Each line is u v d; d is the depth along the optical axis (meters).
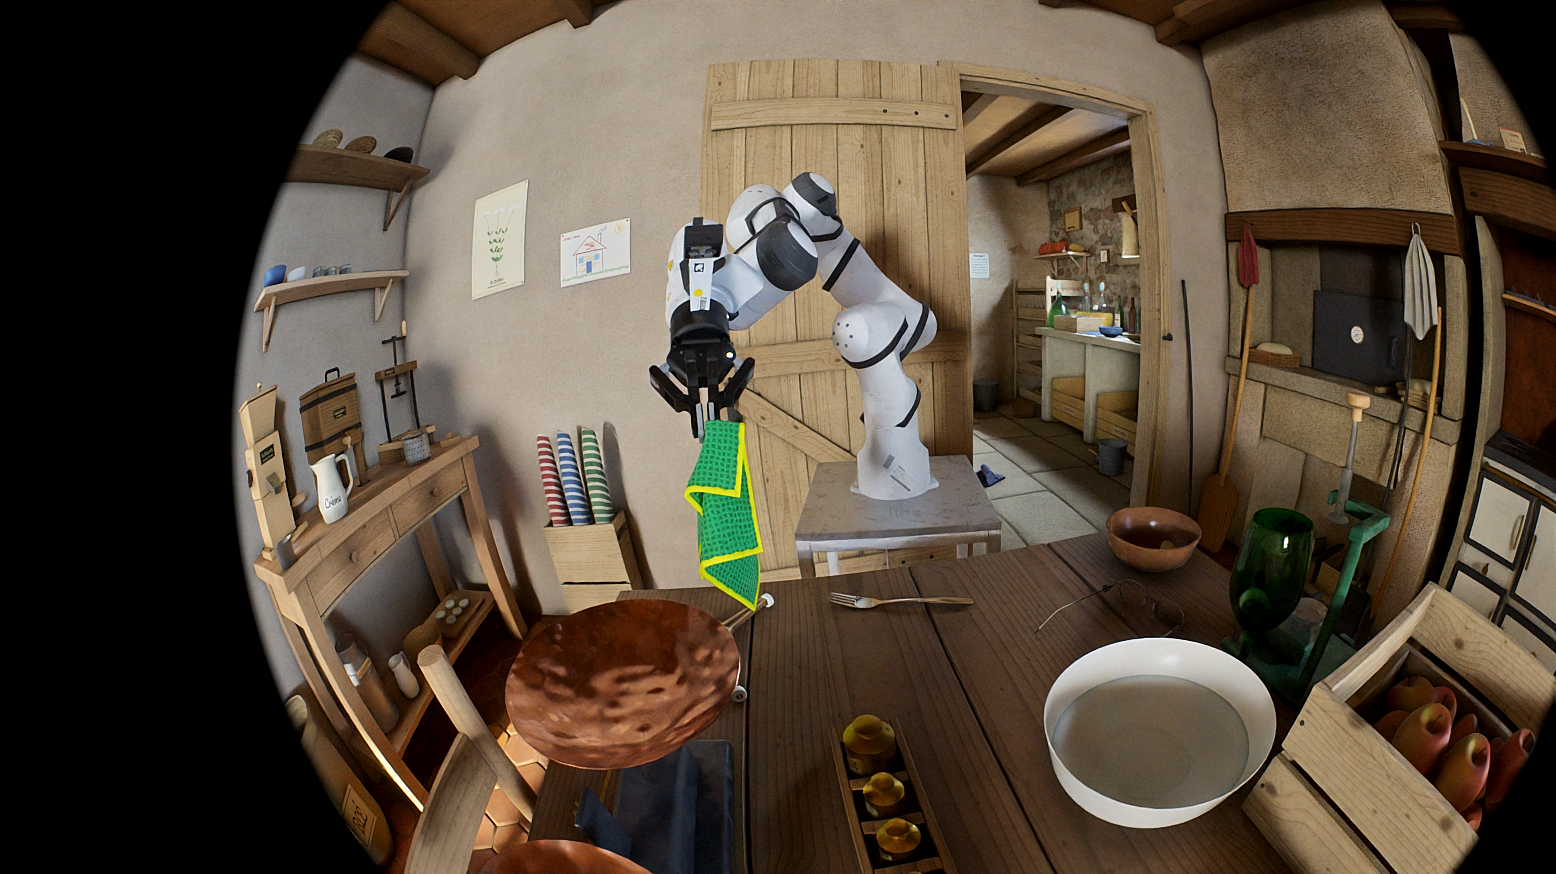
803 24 1.355
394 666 0.710
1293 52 1.095
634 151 1.355
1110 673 0.409
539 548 1.619
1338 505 0.376
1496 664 0.132
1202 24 1.323
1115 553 0.674
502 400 1.446
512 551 1.587
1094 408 3.828
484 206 1.209
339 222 0.536
